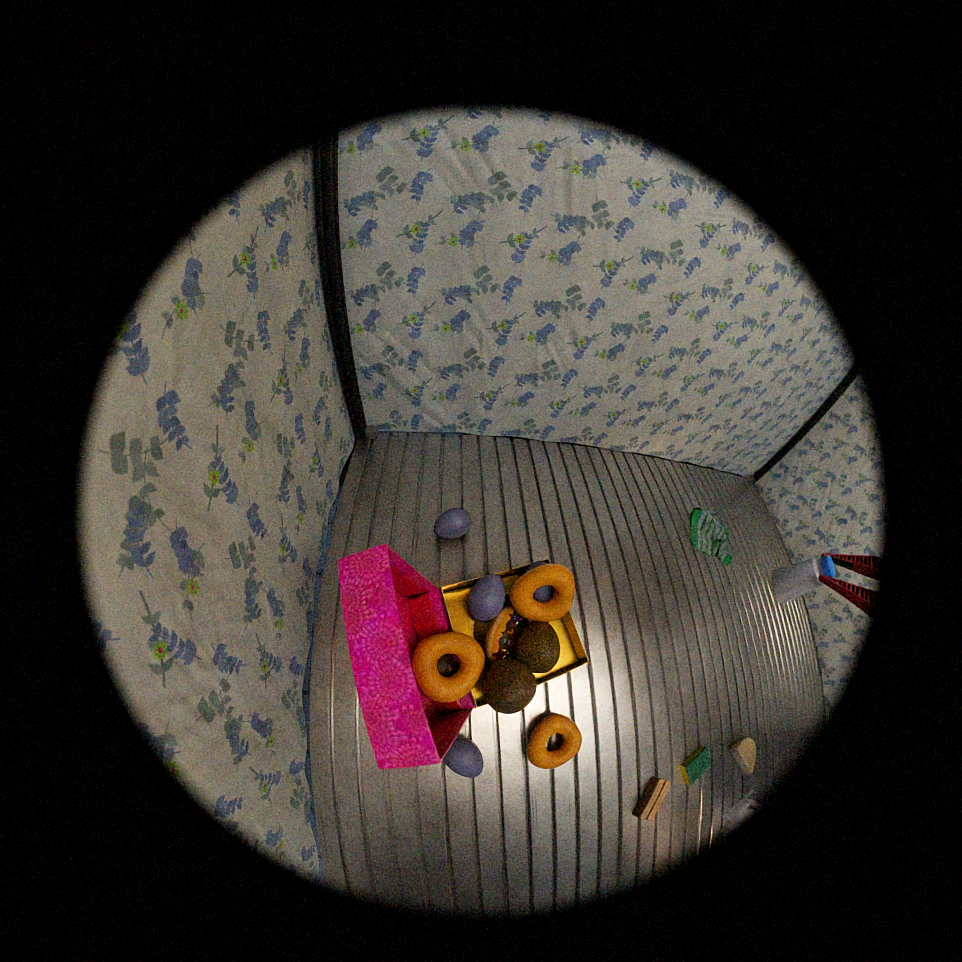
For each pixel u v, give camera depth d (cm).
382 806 25.5
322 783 25.5
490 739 35.1
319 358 38.7
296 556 38.7
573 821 26.1
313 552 45.2
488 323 45.4
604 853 20.9
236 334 17.9
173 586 12.8
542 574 38.0
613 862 19.2
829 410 44.6
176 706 9.8
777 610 54.1
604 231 27.6
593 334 46.8
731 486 83.7
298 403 35.1
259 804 13.2
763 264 21.4
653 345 47.0
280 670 28.7
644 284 35.3
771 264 20.2
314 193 17.7
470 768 28.3
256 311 19.4
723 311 35.4
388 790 28.1
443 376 56.4
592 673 43.1
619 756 33.9
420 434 69.5
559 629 42.8
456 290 39.5
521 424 70.1
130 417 8.0
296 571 38.3
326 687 35.5
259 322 20.7
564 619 43.4
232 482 22.4
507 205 25.3
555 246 31.6
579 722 37.7
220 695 15.9
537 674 38.2
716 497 77.1
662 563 58.3
